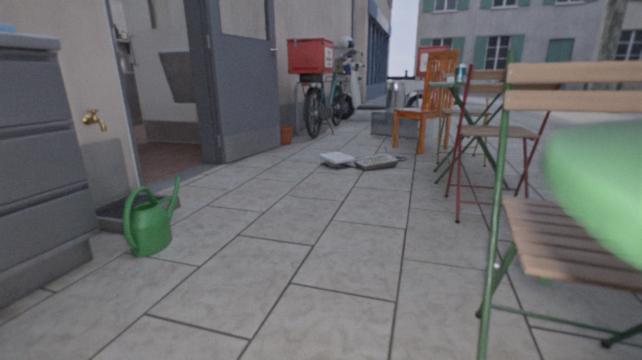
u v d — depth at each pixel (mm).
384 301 1155
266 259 1432
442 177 2561
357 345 966
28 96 1096
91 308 1134
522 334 998
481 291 1199
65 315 1102
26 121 1097
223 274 1325
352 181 2491
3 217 1058
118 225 1669
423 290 1209
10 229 1078
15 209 1114
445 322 1050
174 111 3904
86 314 1105
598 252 563
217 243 1575
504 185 2254
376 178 2559
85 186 1330
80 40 1715
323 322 1059
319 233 1662
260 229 1714
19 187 1093
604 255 548
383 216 1857
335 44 6397
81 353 947
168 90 3841
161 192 2297
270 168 2882
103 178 1889
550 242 592
